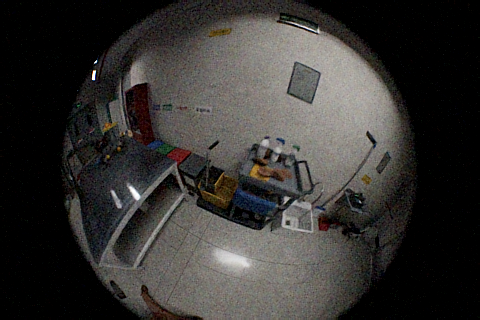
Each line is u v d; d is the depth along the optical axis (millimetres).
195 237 1000
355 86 278
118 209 362
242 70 622
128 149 840
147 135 1383
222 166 1409
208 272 712
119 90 948
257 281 688
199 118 1055
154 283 351
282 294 511
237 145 1131
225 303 422
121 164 648
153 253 655
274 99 718
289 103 694
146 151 884
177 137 1353
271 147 1012
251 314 297
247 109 852
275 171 739
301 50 331
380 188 542
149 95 978
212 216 1260
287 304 363
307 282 582
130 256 439
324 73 387
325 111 595
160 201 1205
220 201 1101
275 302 424
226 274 732
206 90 822
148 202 1121
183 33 307
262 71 586
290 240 1121
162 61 583
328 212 1283
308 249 994
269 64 525
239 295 530
